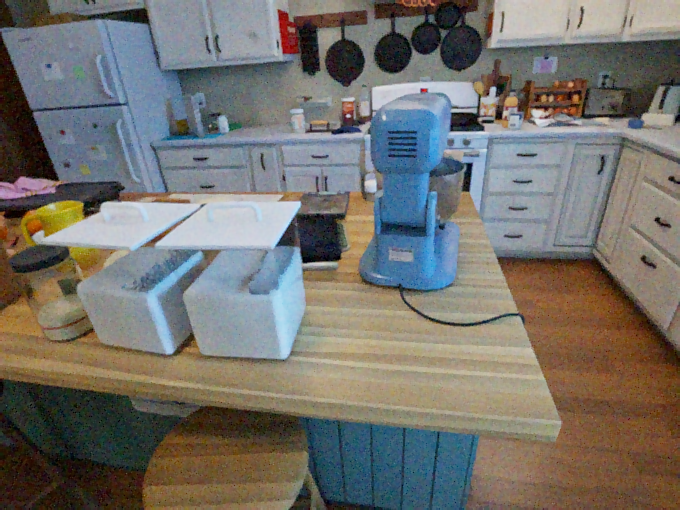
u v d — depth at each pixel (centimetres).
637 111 257.6
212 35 255.0
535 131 219.0
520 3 216.0
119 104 248.0
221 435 79.4
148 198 147.0
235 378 58.5
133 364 62.6
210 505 66.3
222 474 71.6
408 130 61.8
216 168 268.8
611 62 247.0
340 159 248.0
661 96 220.6
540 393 52.4
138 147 256.7
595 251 244.5
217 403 58.3
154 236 56.1
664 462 129.8
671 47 237.0
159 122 277.3
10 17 284.5
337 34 268.3
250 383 57.4
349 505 123.9
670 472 126.5
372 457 104.2
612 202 226.8
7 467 142.7
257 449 76.0
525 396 52.1
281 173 262.0
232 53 256.6
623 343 184.6
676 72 242.8
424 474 103.8
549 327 199.2
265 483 69.4
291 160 254.2
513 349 60.6
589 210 237.7
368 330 67.2
